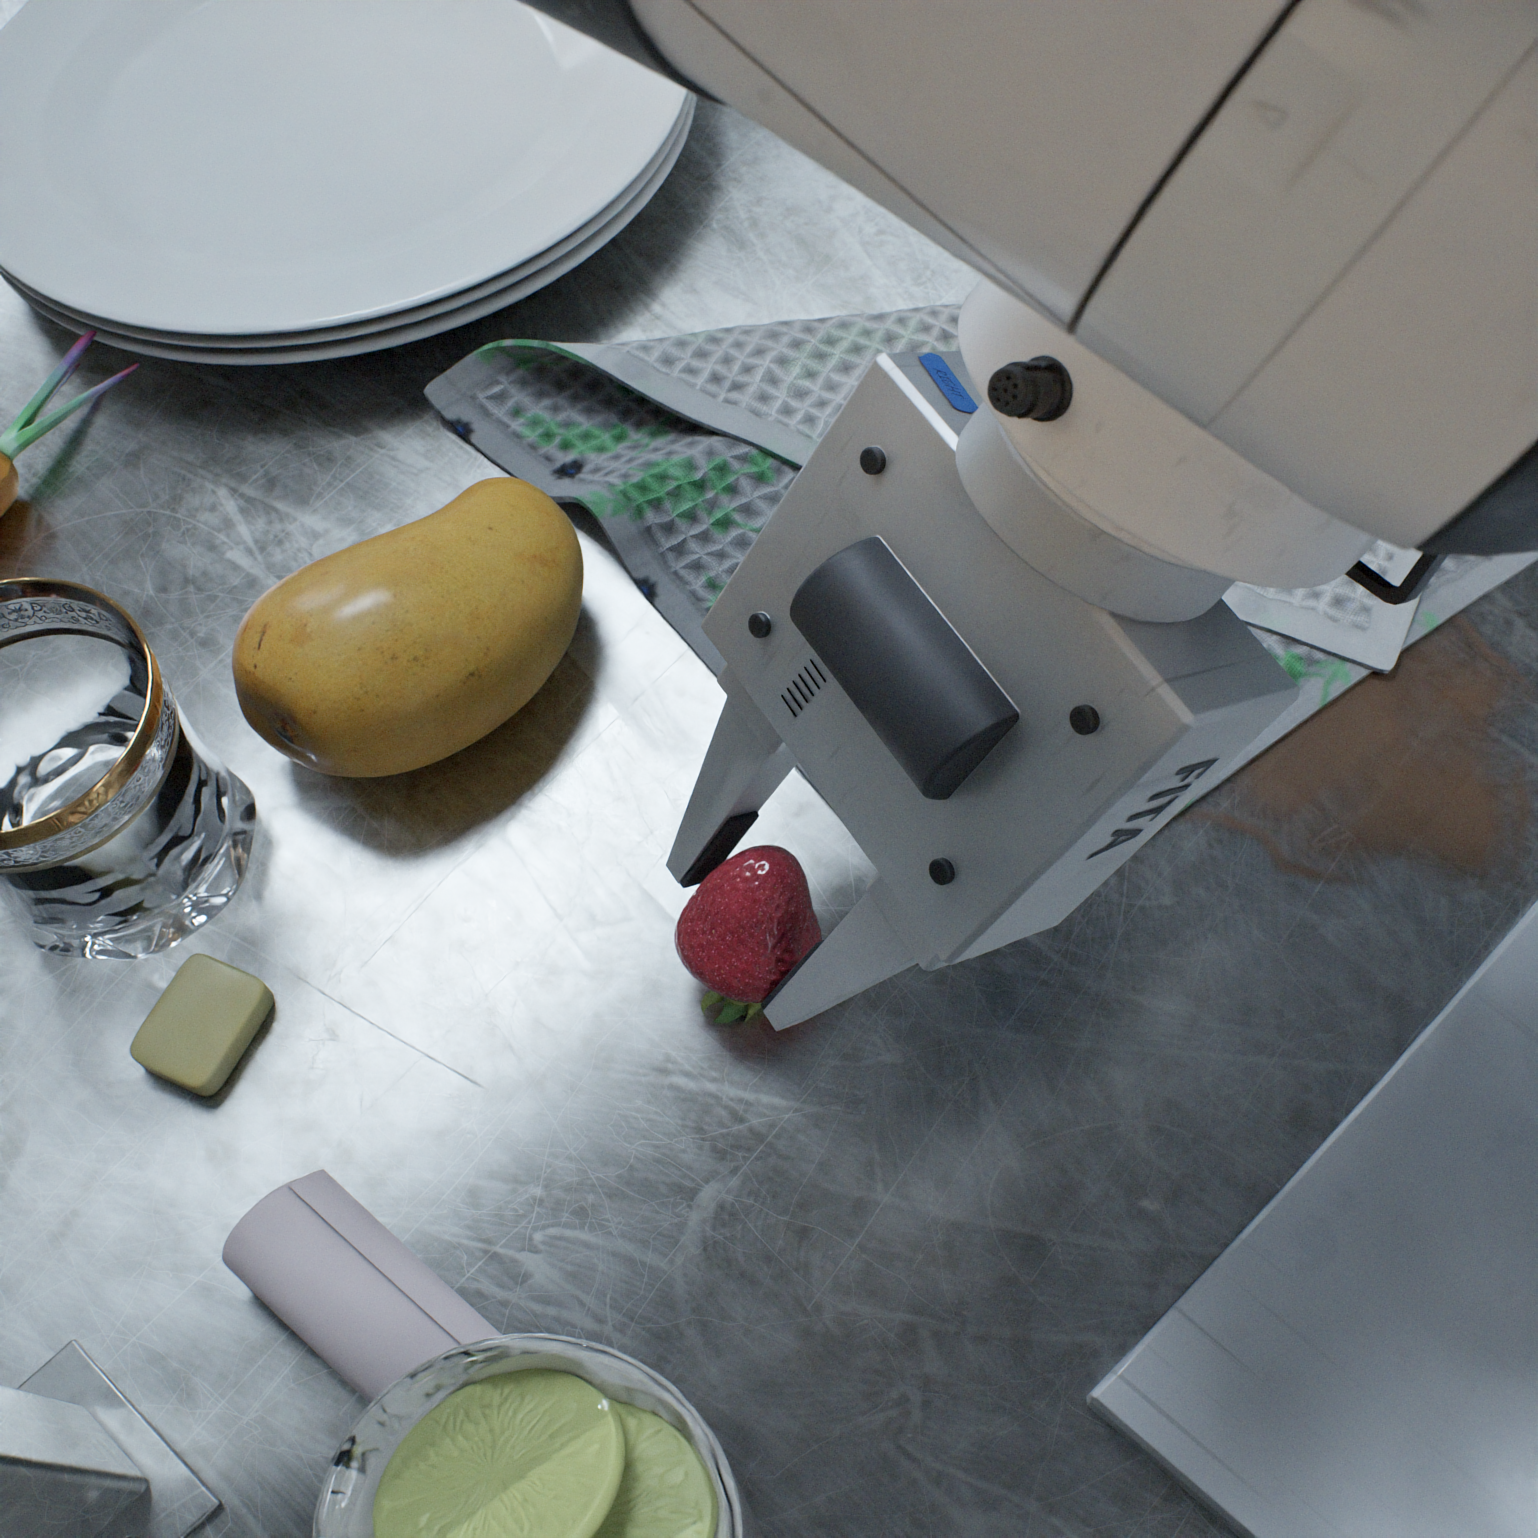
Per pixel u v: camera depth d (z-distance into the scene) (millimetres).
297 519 543
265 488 549
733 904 427
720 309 580
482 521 477
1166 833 484
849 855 483
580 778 497
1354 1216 422
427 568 461
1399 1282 414
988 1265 429
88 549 540
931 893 361
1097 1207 435
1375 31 143
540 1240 434
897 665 337
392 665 450
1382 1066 450
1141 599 310
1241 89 150
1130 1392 403
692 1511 274
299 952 473
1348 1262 416
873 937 396
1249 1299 413
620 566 531
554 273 559
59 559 538
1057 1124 446
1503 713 500
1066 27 153
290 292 544
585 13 190
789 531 369
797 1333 422
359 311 534
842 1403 414
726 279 587
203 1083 445
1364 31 143
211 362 547
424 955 472
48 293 543
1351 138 148
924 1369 417
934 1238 432
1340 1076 449
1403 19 142
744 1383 417
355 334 541
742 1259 431
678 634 519
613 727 504
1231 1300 413
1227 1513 390
